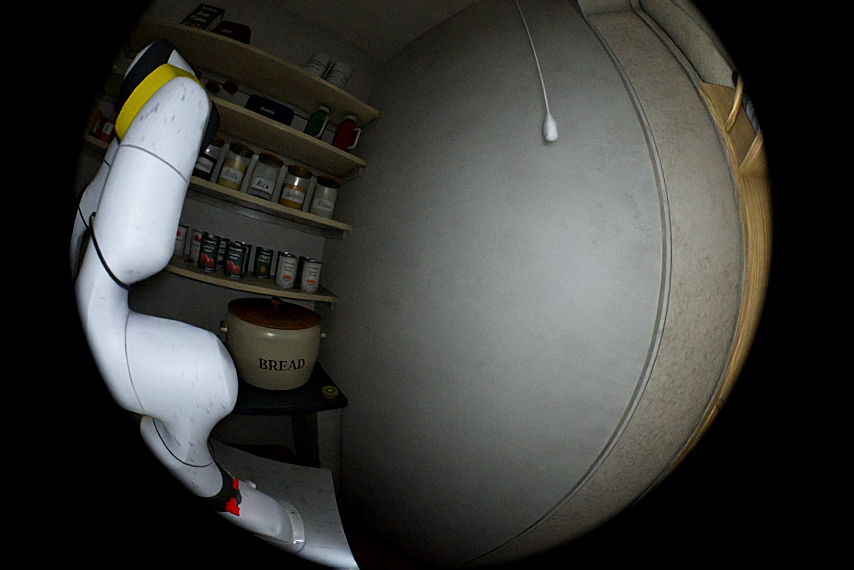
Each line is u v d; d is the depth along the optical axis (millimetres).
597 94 274
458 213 459
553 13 353
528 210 350
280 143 682
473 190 445
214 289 581
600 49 260
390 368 476
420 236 522
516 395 265
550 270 298
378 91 1030
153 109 61
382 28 890
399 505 268
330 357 702
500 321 333
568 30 320
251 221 719
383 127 833
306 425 555
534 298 304
